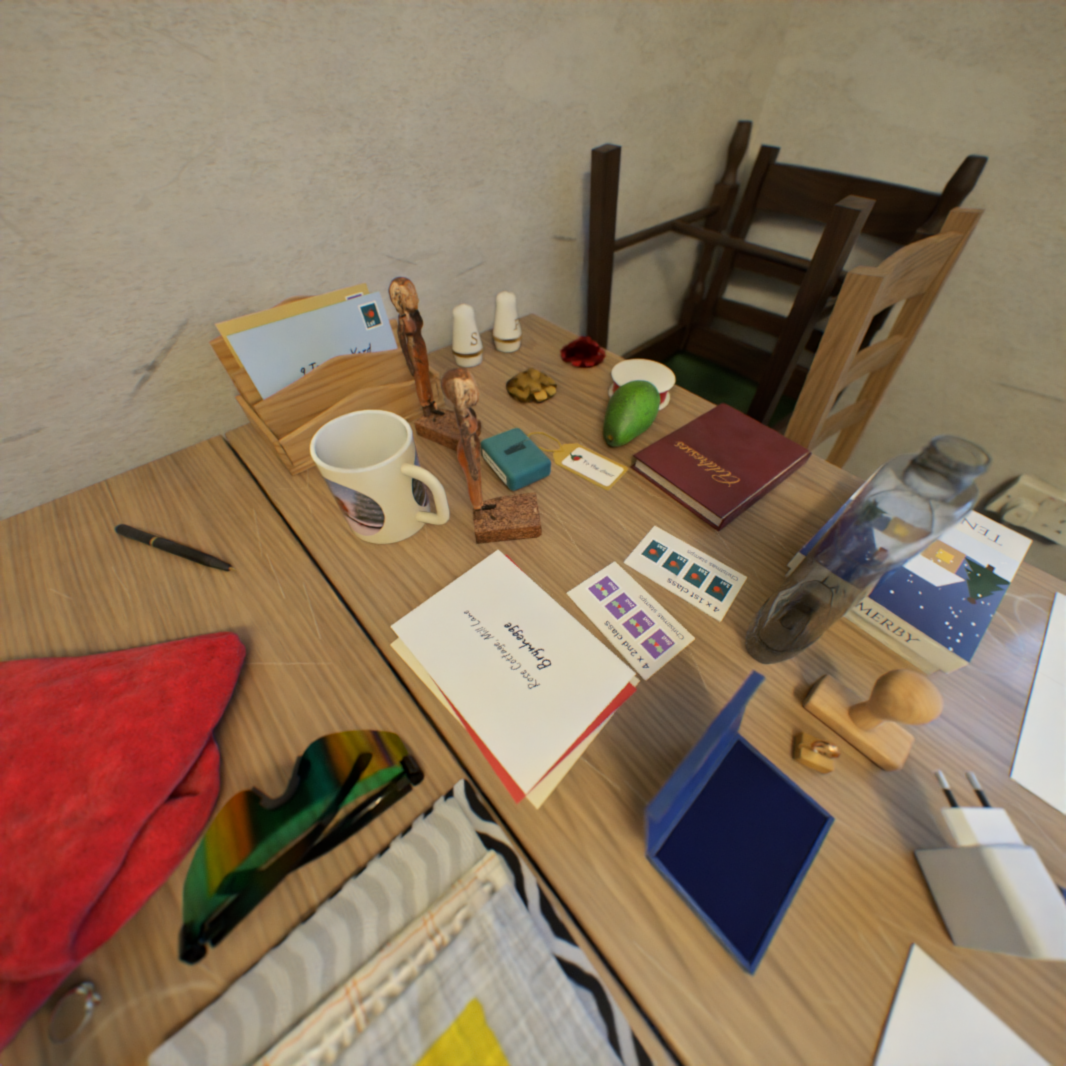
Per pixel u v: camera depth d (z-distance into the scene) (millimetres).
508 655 327
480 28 471
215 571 378
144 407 462
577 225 717
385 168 486
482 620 345
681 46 655
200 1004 215
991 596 335
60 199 347
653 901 243
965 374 853
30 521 410
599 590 371
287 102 402
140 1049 205
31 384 395
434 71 465
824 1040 211
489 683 313
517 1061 194
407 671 324
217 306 454
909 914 241
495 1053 195
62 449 436
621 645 339
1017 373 799
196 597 361
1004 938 207
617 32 576
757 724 305
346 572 380
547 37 521
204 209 406
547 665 323
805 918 239
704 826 257
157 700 269
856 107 774
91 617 348
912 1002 218
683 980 223
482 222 601
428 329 640
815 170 830
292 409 448
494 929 222
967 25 648
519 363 613
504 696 307
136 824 232
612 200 646
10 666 284
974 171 619
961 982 225
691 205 888
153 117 355
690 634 347
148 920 234
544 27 513
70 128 331
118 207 370
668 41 635
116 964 223
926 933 236
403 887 237
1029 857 214
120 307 405
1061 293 714
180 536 402
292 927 233
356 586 371
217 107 375
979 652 344
